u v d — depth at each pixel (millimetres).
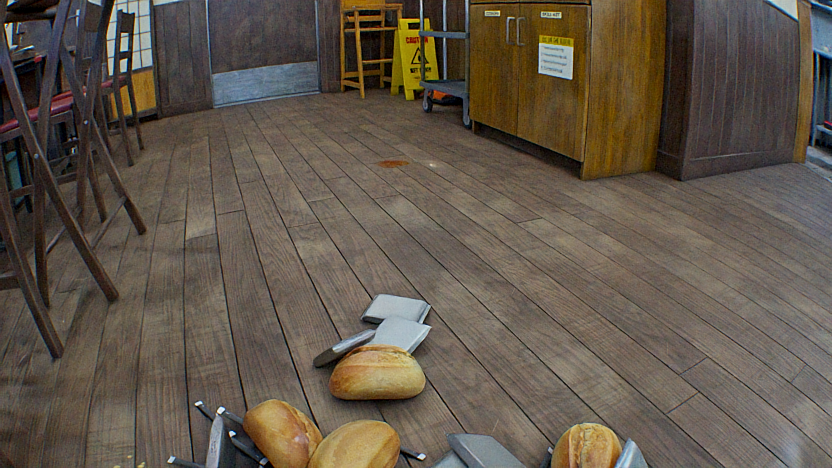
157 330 915
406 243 1271
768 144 2010
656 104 1738
